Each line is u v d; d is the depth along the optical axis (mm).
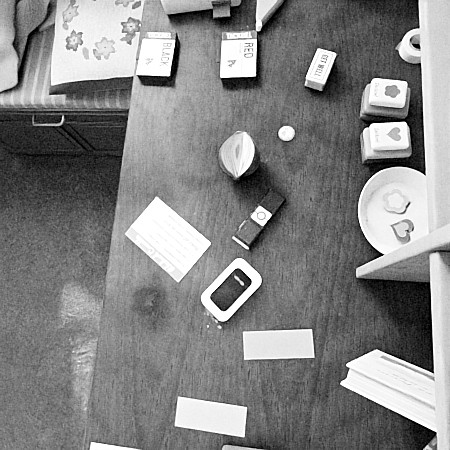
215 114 676
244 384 572
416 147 617
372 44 667
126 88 1021
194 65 703
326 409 551
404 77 646
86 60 961
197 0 698
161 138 679
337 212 611
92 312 1406
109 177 1518
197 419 568
